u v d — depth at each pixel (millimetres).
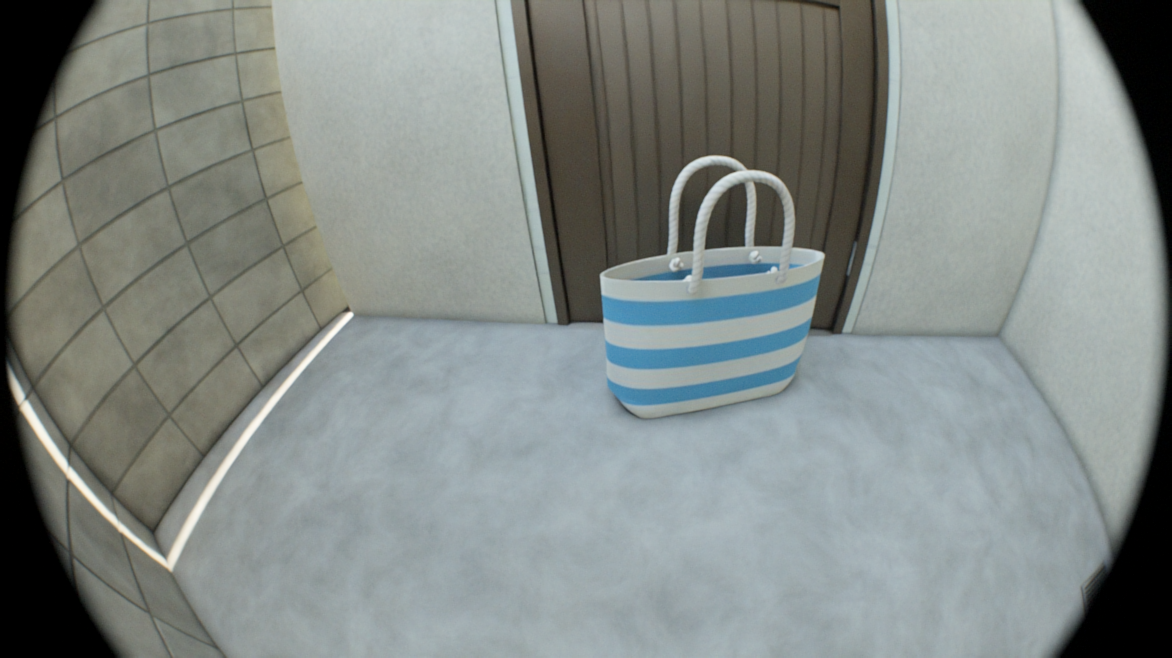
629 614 411
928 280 721
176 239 550
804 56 555
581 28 626
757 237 837
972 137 463
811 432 645
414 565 484
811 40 529
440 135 815
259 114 767
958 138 486
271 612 325
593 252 948
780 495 543
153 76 285
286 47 670
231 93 618
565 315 1066
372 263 1115
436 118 789
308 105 797
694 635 365
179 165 506
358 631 353
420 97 759
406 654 336
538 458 691
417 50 682
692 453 661
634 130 758
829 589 366
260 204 871
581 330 1058
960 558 287
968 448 464
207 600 270
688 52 626
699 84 663
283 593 371
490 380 906
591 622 405
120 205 317
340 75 733
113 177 268
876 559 375
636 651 357
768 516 514
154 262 476
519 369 935
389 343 1095
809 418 677
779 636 328
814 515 490
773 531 487
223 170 684
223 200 711
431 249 1029
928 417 579
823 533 455
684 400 722
